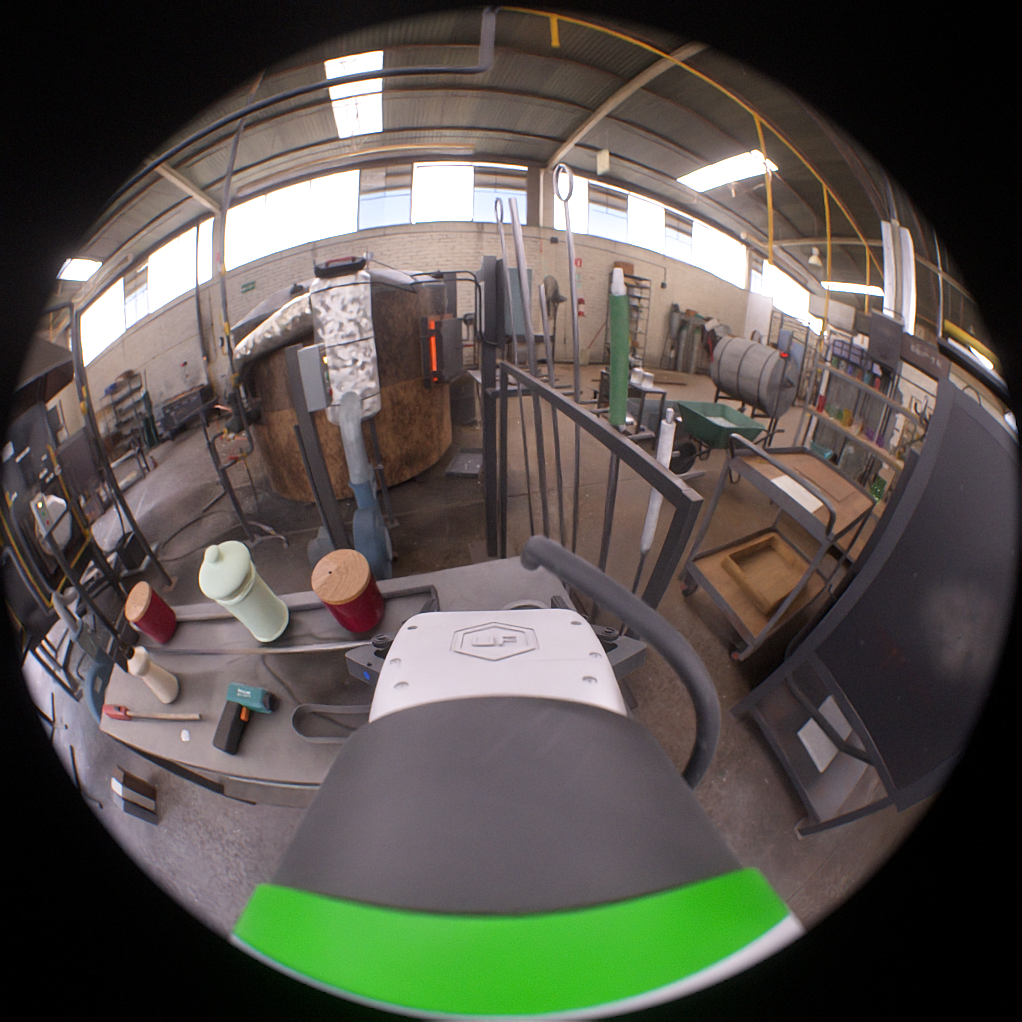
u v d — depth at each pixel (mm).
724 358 3176
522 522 2046
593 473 2571
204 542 1761
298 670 463
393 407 1904
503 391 1107
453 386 3108
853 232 1915
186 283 2882
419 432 2164
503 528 1473
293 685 437
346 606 479
